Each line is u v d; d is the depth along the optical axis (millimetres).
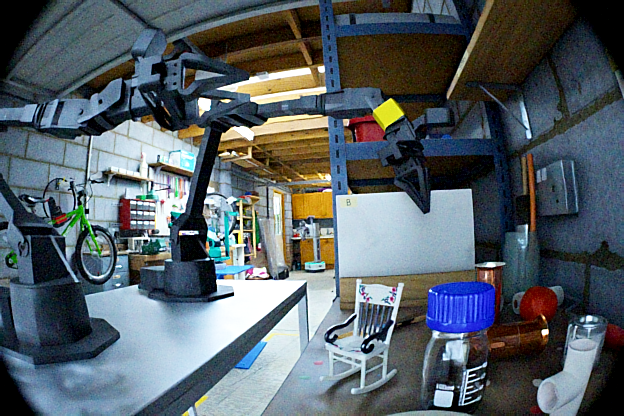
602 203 291
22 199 1096
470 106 899
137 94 308
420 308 545
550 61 366
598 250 302
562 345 246
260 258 6691
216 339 377
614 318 238
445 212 586
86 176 2261
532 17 284
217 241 2576
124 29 1169
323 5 770
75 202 2058
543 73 405
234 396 1736
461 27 690
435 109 449
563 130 383
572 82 318
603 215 289
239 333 407
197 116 373
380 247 610
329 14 765
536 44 350
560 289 381
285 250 8571
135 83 308
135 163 2983
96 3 879
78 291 303
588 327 182
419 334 404
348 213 625
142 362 274
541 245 507
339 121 748
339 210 629
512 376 223
